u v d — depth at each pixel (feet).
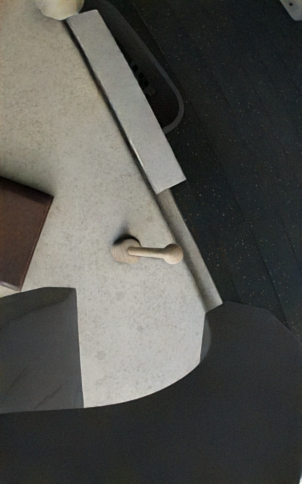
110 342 0.999
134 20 4.294
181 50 4.548
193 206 4.563
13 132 0.904
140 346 1.032
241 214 4.836
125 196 1.021
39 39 0.922
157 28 4.418
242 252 4.834
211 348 0.233
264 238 4.980
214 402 0.174
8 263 0.854
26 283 0.917
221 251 4.708
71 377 0.371
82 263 0.974
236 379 0.194
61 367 0.339
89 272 0.981
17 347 0.267
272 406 0.168
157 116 3.862
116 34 3.491
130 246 0.934
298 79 5.382
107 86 0.989
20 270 0.866
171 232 1.158
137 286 1.031
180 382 0.191
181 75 4.536
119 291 1.011
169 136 4.455
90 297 0.981
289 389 0.182
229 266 4.752
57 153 0.950
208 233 4.639
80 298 0.970
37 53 0.922
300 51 5.470
